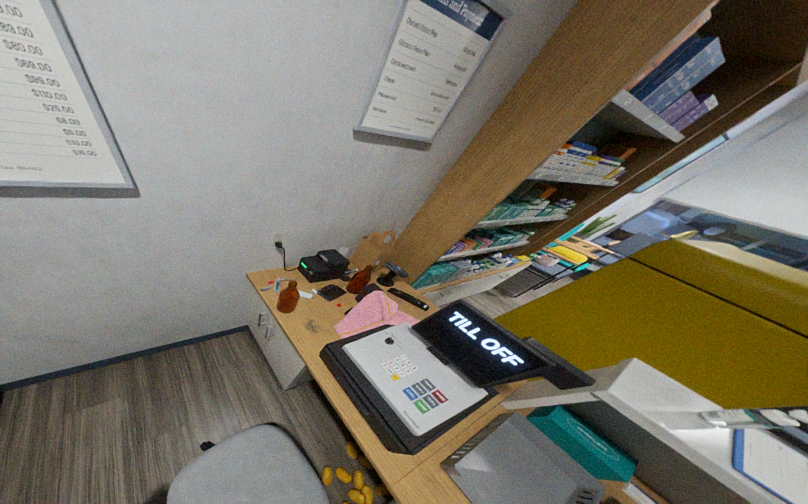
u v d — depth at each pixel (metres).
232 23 0.419
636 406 0.520
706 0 0.493
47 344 0.962
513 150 0.820
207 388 1.306
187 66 0.443
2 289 0.680
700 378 0.922
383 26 0.506
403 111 0.683
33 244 0.608
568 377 0.500
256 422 1.220
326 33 0.480
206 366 1.401
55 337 0.945
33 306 0.774
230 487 0.691
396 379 0.636
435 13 0.514
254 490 0.695
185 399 1.243
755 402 0.828
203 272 0.959
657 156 1.216
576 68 0.655
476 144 0.902
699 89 1.075
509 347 0.545
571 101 0.681
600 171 1.161
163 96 0.465
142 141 0.513
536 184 1.376
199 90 0.479
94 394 1.185
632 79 0.598
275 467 0.745
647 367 0.631
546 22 0.635
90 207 0.586
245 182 0.691
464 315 0.610
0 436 1.003
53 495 0.902
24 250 0.612
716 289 0.876
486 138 0.871
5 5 0.319
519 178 0.831
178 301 1.060
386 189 0.962
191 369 1.371
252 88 0.509
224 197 0.706
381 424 0.583
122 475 0.978
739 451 0.471
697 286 0.912
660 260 0.984
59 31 0.348
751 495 0.427
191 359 1.418
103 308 0.910
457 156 0.959
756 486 0.427
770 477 0.438
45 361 1.055
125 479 0.971
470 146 0.920
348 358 0.700
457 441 0.664
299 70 0.515
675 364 0.972
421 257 1.268
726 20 0.776
